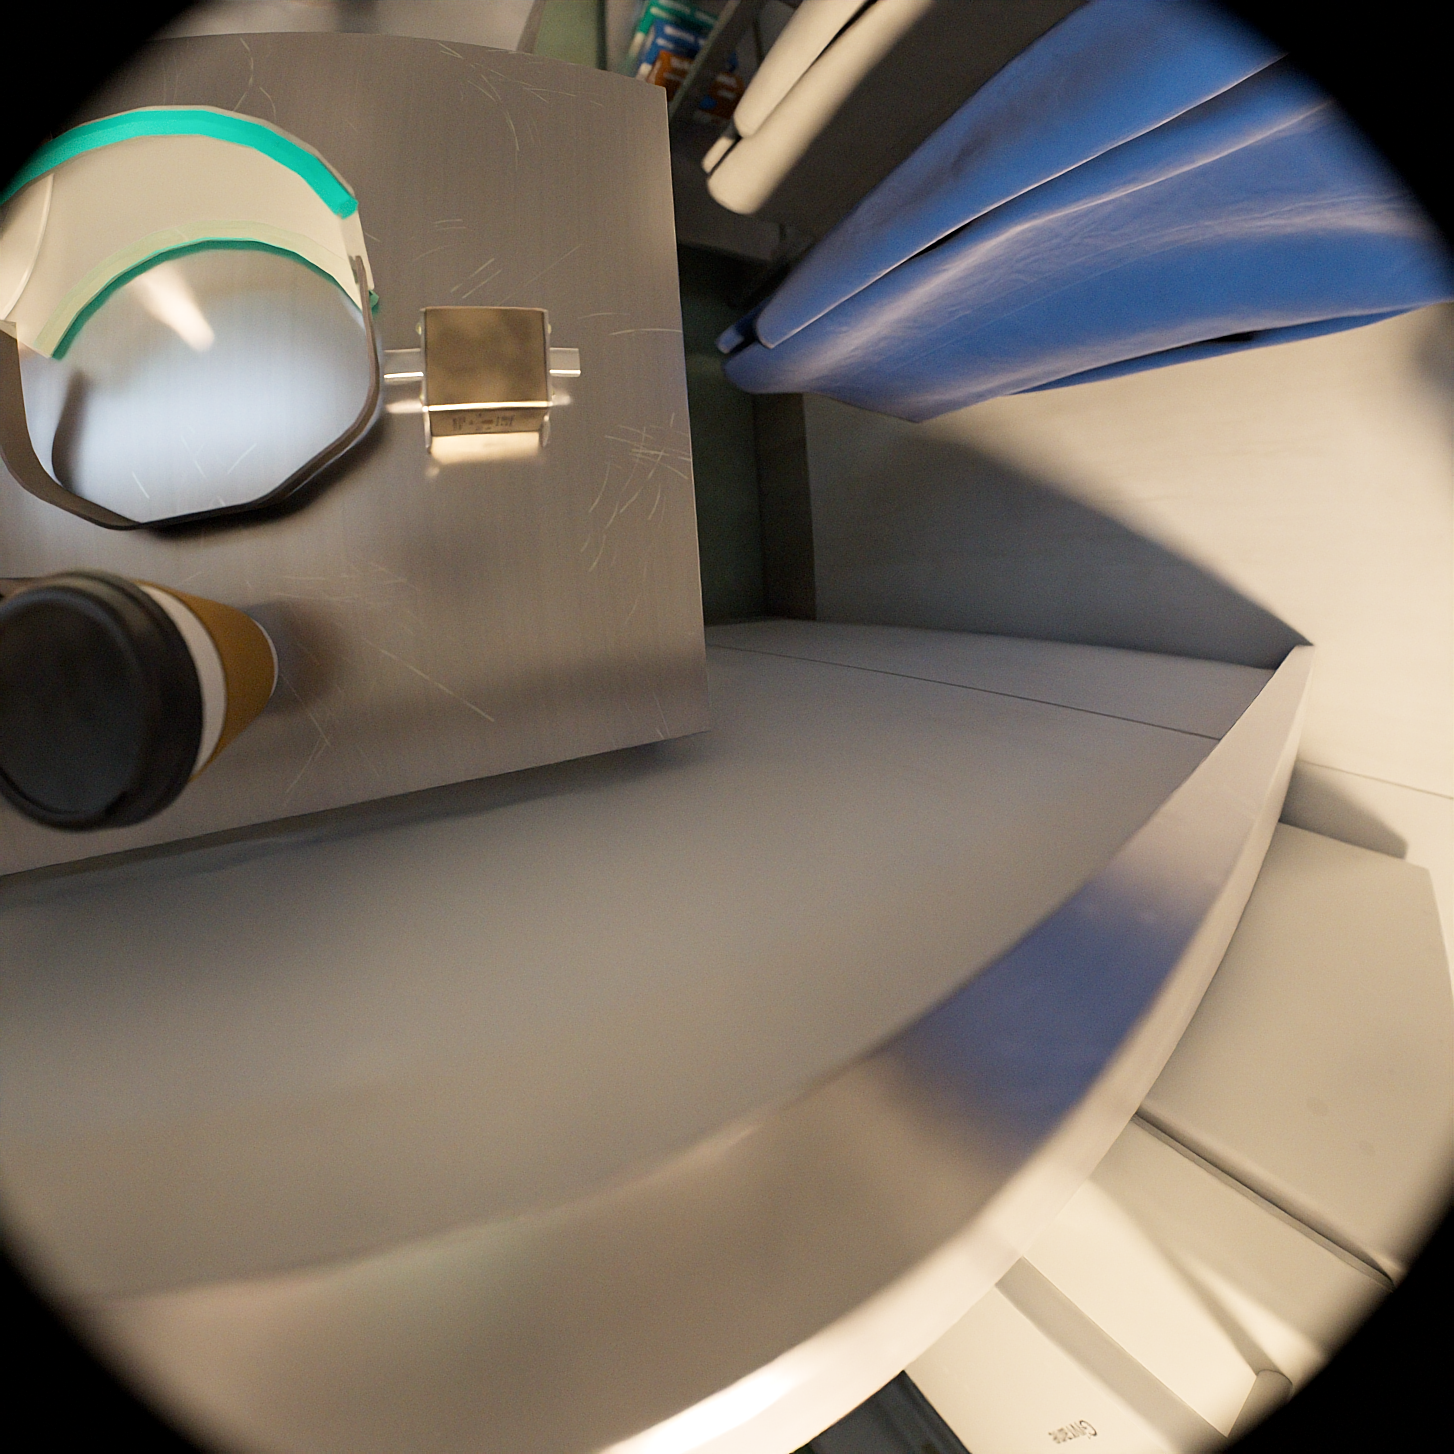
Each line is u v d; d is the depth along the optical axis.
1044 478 0.661
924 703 0.367
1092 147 0.148
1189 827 0.092
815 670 0.537
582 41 0.783
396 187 0.137
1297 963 0.236
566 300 0.185
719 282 1.175
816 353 0.466
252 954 0.118
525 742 0.224
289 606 0.164
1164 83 0.100
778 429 1.230
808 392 0.617
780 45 0.268
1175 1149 0.167
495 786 0.258
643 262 0.195
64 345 0.091
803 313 0.382
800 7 0.234
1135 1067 0.063
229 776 0.163
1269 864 0.352
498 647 0.210
